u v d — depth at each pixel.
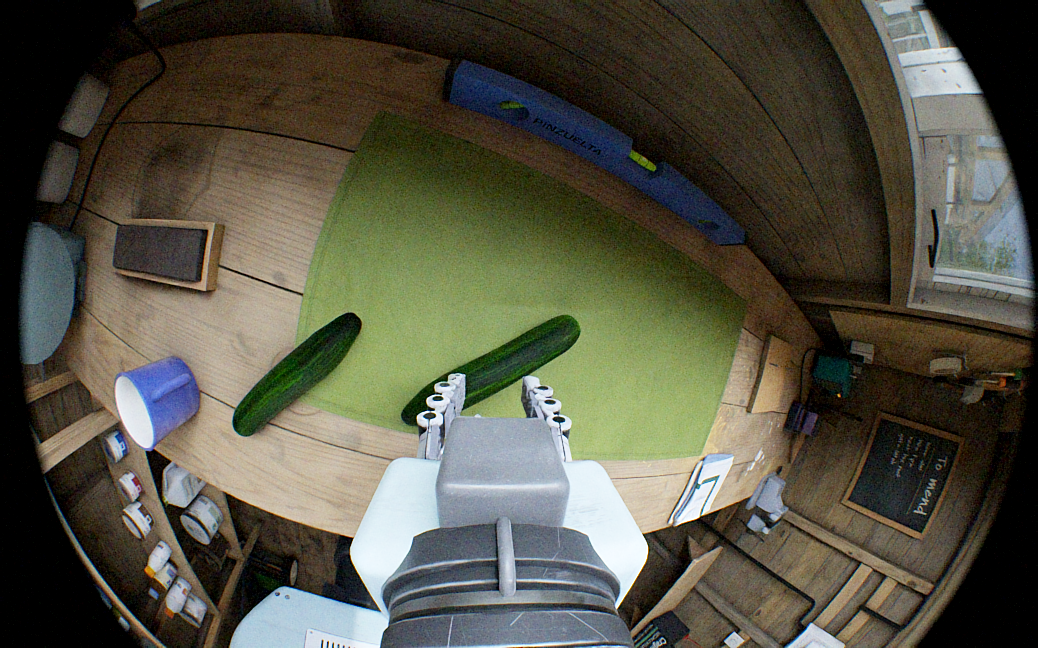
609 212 0.311
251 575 0.707
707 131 0.269
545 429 0.083
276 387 0.183
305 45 0.160
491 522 0.056
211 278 0.167
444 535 0.053
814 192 0.247
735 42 0.129
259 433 0.207
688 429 0.415
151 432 0.101
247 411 0.174
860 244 0.257
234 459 0.193
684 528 1.177
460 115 0.243
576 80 0.271
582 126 0.235
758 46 0.118
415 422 0.241
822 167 0.199
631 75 0.234
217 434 0.184
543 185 0.281
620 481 0.377
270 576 0.788
